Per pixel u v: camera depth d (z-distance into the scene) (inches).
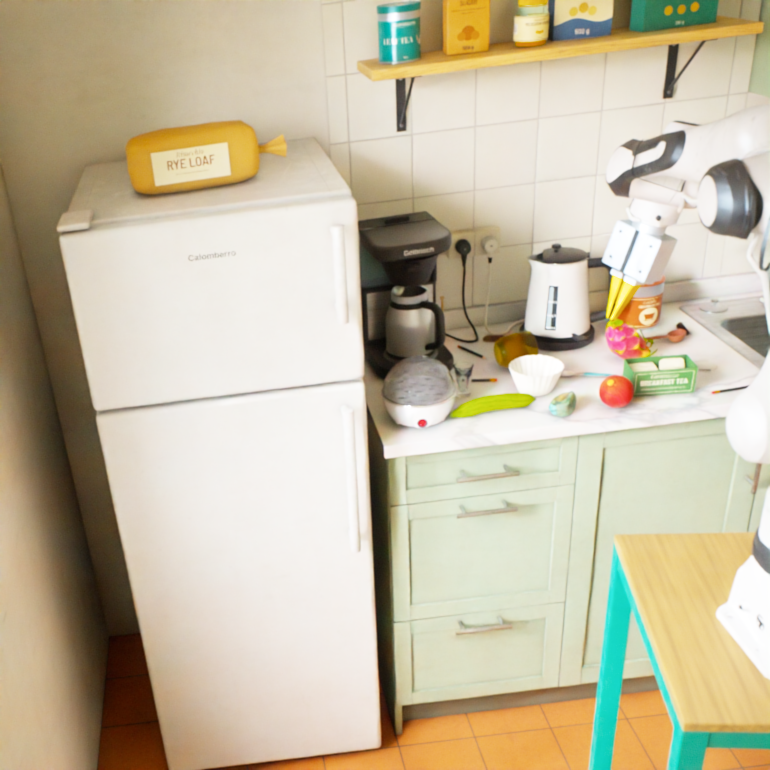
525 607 90.63
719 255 97.76
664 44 79.92
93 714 101.52
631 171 63.34
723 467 84.30
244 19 84.43
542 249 96.37
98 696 105.82
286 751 95.14
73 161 89.68
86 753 95.19
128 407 76.19
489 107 89.16
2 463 75.97
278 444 77.55
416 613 90.24
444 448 79.89
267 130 89.27
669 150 59.04
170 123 88.47
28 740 73.40
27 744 72.95
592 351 91.07
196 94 87.33
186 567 83.17
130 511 79.96
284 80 87.16
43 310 96.84
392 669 95.36
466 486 83.41
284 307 71.68
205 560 82.91
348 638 88.25
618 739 95.53
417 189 92.62
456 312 98.57
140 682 110.56
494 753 95.71
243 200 70.55
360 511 81.27
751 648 53.44
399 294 90.36
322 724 93.56
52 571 89.78
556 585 89.50
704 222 52.78
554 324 91.11
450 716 100.69
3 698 67.94
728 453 83.59
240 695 91.03
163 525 80.85
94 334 71.90
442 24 85.35
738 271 98.75
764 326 94.66
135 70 86.02
